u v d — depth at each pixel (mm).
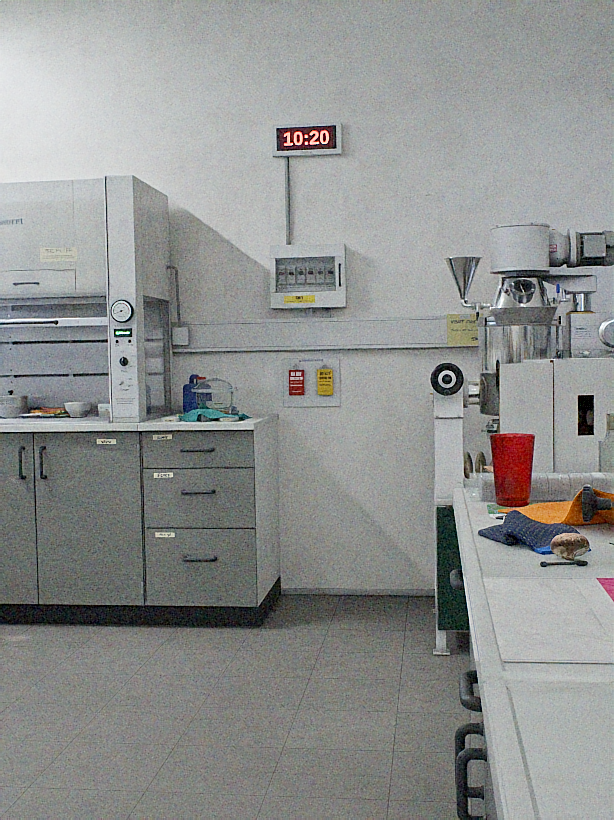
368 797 2665
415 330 4798
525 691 798
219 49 4882
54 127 5002
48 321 4349
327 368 4892
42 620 4508
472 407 4830
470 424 4836
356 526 4929
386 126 4807
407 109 4790
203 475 4312
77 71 4973
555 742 692
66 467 4382
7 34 5005
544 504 1708
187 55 4903
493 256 4090
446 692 3485
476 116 4754
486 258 4784
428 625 4355
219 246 4935
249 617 4392
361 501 4920
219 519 4315
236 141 4897
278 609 4680
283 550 4980
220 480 4305
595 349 4124
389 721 3217
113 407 4375
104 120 4970
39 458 4351
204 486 4315
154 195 4648
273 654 3969
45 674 3767
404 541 4905
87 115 4979
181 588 4352
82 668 3833
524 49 4711
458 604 3897
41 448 4352
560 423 2105
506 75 4727
